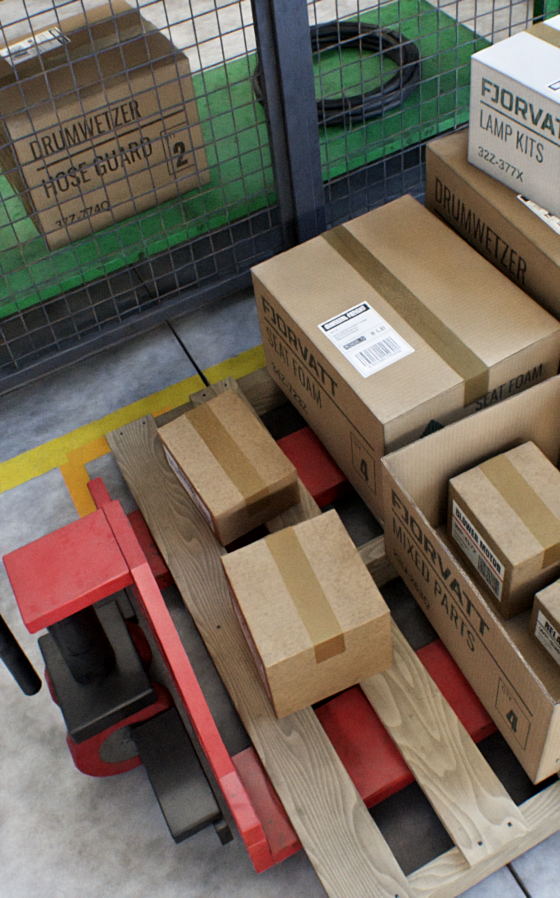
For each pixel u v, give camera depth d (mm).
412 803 1409
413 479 1454
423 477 1464
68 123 1896
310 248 1703
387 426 1410
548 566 1388
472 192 1636
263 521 1628
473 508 1408
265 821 1346
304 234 2107
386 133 2204
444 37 2478
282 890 1350
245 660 1465
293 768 1343
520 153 1542
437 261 1634
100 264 2011
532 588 1412
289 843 1322
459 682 1447
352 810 1294
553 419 1521
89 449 1969
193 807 1315
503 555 1355
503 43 1545
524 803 1284
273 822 1343
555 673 1382
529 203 1575
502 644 1193
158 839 1421
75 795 1483
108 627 1443
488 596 1480
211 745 1259
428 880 1234
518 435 1506
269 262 1691
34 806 1479
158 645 1413
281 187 2011
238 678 1447
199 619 1524
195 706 1249
